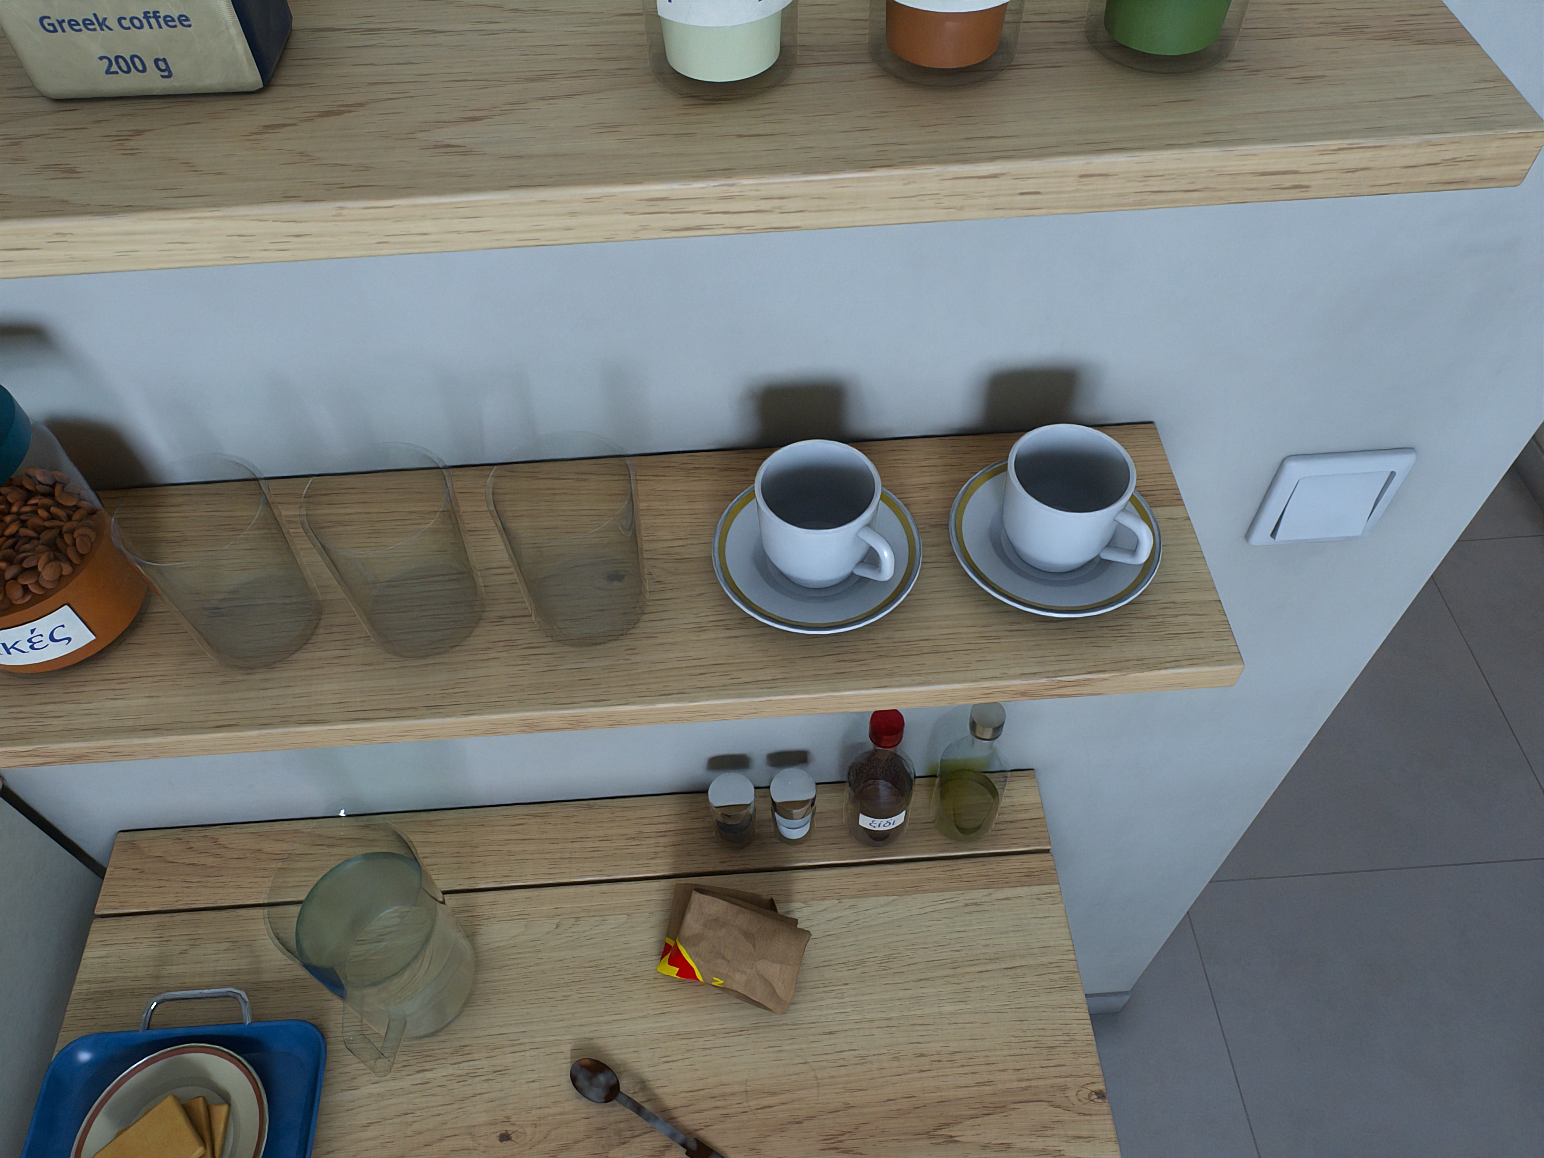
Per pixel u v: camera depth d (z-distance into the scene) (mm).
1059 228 558
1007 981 901
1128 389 648
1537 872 1713
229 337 581
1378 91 350
